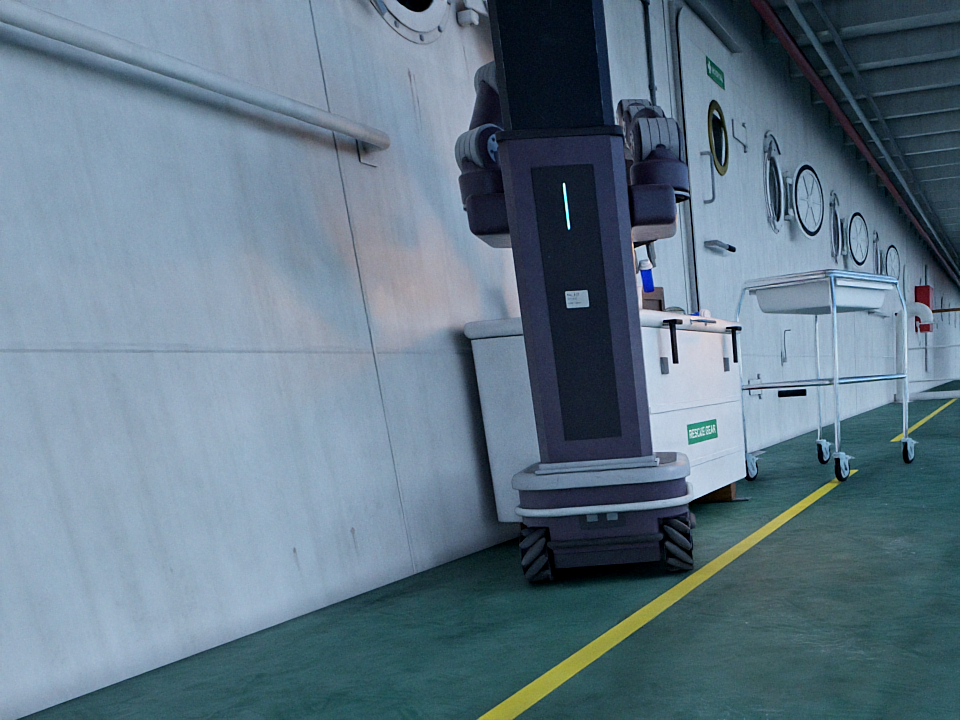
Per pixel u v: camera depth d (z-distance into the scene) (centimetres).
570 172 181.3
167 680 152.7
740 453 327.6
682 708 123.8
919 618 160.1
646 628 165.3
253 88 167.7
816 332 413.7
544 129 178.6
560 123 179.9
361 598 206.6
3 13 125.5
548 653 153.7
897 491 324.3
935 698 121.3
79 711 139.4
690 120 402.5
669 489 203.9
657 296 298.0
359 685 143.1
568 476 198.4
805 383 353.5
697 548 240.3
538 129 178.6
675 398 262.8
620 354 193.2
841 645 147.4
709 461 294.0
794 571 204.6
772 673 135.8
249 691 143.8
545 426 196.6
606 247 186.4
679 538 205.3
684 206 409.9
